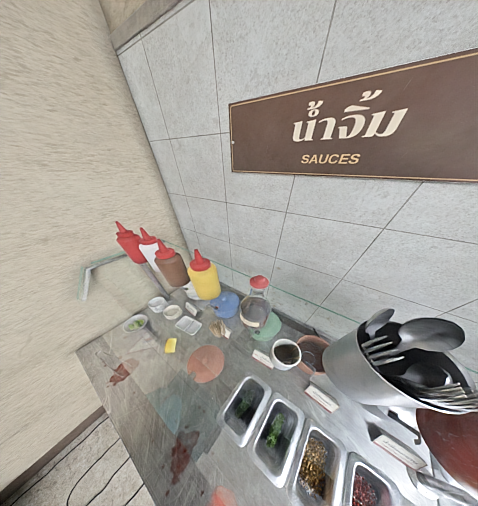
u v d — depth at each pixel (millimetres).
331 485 374
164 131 436
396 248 300
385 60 185
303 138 271
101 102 391
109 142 435
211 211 540
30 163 353
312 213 349
